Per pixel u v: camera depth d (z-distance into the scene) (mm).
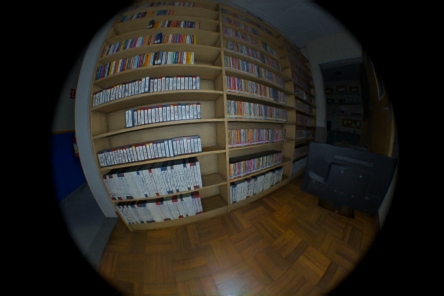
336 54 536
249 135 726
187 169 578
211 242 518
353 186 386
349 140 1805
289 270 245
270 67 671
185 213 630
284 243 432
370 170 255
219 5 311
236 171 745
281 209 749
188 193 656
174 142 532
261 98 692
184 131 698
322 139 1360
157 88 420
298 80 900
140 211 484
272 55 653
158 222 551
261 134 777
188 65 440
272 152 958
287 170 1138
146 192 488
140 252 326
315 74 1116
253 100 735
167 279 220
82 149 314
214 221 707
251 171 809
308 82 1010
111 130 446
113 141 469
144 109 418
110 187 371
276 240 472
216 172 872
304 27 555
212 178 767
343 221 354
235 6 471
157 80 407
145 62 335
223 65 520
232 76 630
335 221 403
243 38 520
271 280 223
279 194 963
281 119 852
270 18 632
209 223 686
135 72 336
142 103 487
